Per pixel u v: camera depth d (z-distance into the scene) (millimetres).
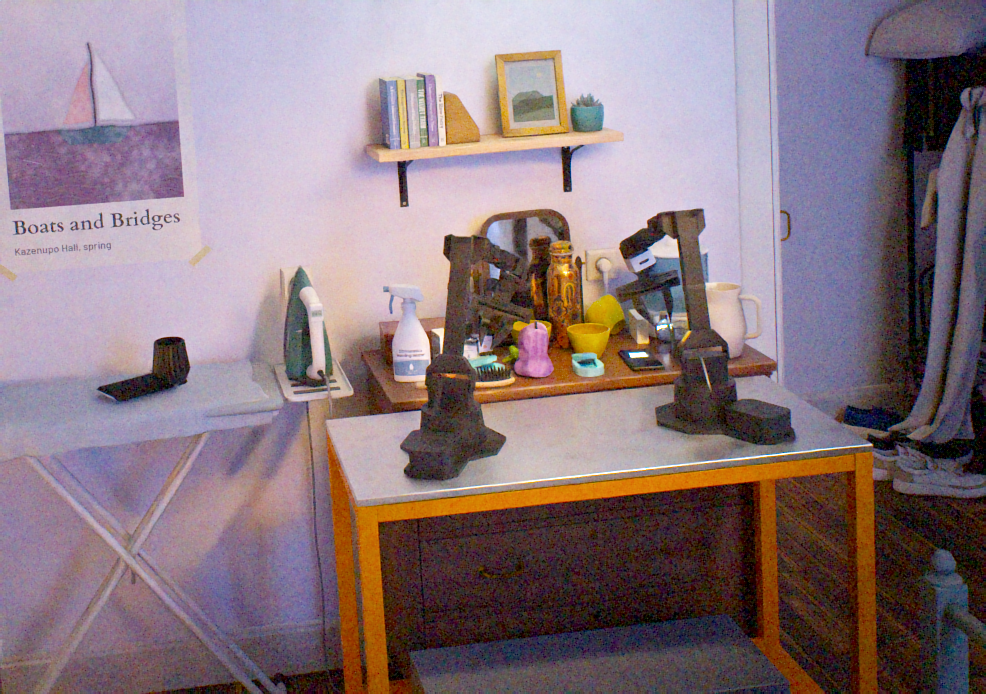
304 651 3616
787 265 5052
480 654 3022
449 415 2781
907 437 4784
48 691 3286
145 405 3156
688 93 3552
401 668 3386
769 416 2717
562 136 3358
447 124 3358
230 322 3497
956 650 2304
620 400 3044
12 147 3381
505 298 3211
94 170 3409
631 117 3544
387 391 3163
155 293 3467
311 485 3576
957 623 2257
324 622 3596
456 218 3527
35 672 3543
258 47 3416
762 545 3160
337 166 3476
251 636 3596
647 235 3091
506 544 3173
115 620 3565
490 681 2906
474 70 3483
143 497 3531
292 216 3480
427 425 2804
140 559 3551
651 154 3562
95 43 3370
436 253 3533
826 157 5015
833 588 3875
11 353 3446
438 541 3154
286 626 3609
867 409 5039
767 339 3674
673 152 3568
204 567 3573
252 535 3576
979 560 3979
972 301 4386
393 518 2602
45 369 3461
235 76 3419
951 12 4561
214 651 3286
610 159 3552
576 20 3495
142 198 3431
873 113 5013
